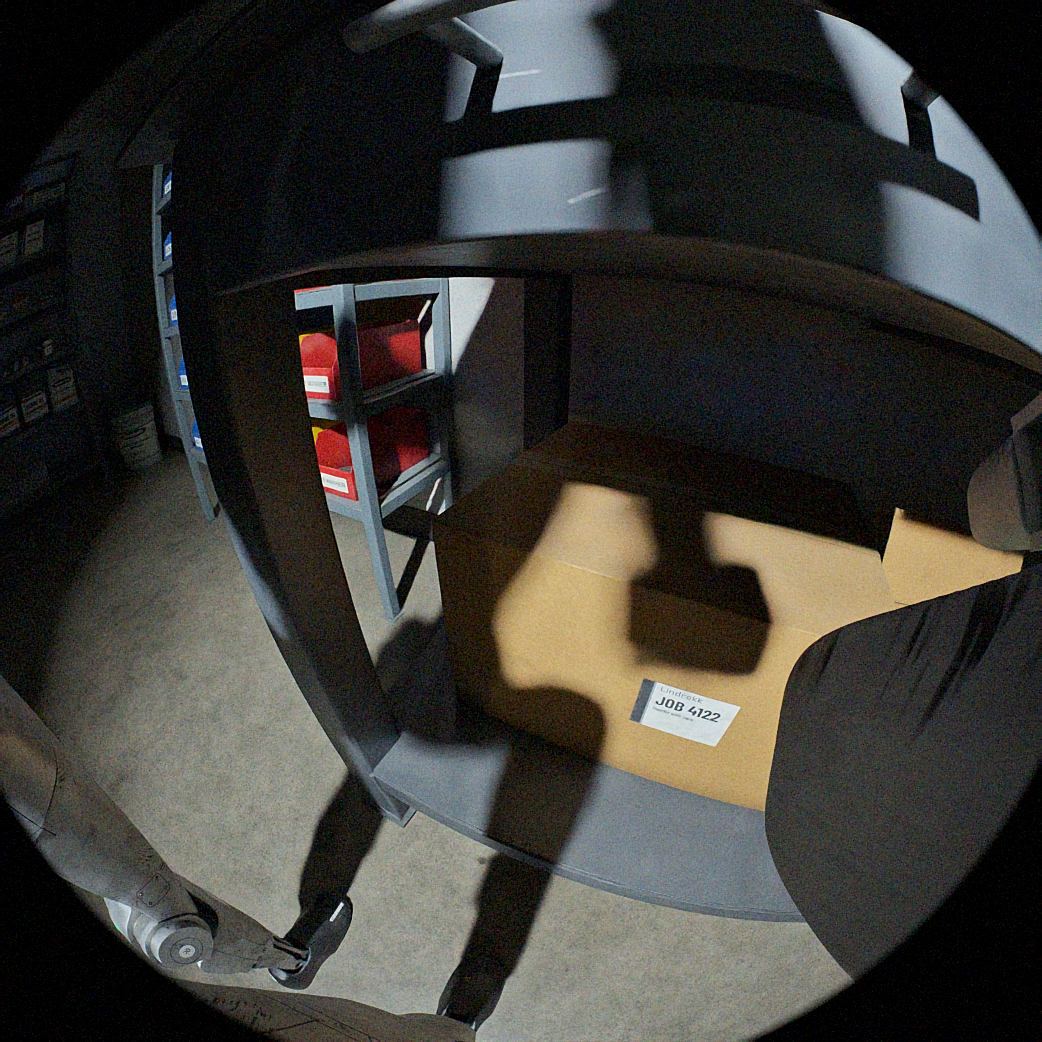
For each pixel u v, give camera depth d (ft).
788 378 2.168
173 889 0.468
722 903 0.911
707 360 2.369
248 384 0.779
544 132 0.294
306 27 0.285
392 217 0.399
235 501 0.900
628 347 2.566
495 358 3.023
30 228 2.453
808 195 0.226
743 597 1.016
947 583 1.220
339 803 1.840
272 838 1.560
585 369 2.765
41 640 2.274
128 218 4.794
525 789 1.445
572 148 0.293
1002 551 1.045
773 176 0.232
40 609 2.625
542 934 1.252
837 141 0.185
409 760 1.548
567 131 0.286
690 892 0.983
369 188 0.392
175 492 5.175
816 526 1.310
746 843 1.112
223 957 0.491
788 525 1.322
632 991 0.912
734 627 0.985
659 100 0.238
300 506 0.996
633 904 1.357
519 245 0.607
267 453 0.871
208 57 0.255
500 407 3.190
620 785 1.438
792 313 1.987
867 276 0.236
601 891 1.443
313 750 2.126
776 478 1.666
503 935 1.249
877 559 1.111
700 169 0.258
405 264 0.947
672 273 1.133
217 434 0.814
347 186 0.401
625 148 0.275
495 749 1.616
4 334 3.255
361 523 4.467
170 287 4.749
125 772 1.588
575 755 1.582
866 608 0.918
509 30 0.240
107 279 5.361
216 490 0.939
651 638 1.137
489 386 3.151
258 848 1.481
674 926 1.207
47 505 4.805
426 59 0.284
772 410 2.301
